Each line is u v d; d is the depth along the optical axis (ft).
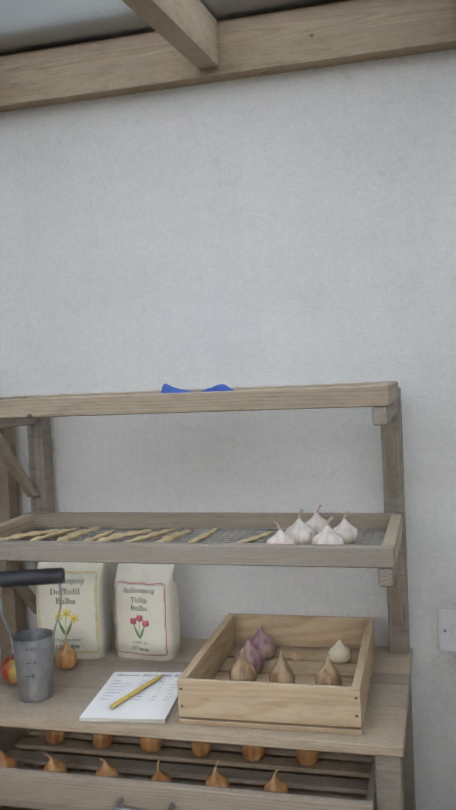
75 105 5.816
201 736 4.219
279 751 4.930
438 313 5.253
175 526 5.476
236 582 5.701
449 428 5.274
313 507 5.532
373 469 5.414
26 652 4.655
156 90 5.649
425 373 5.294
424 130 5.214
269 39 5.309
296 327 5.495
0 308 6.056
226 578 5.718
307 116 5.400
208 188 5.599
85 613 5.365
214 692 4.270
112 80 5.600
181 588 5.808
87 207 5.835
